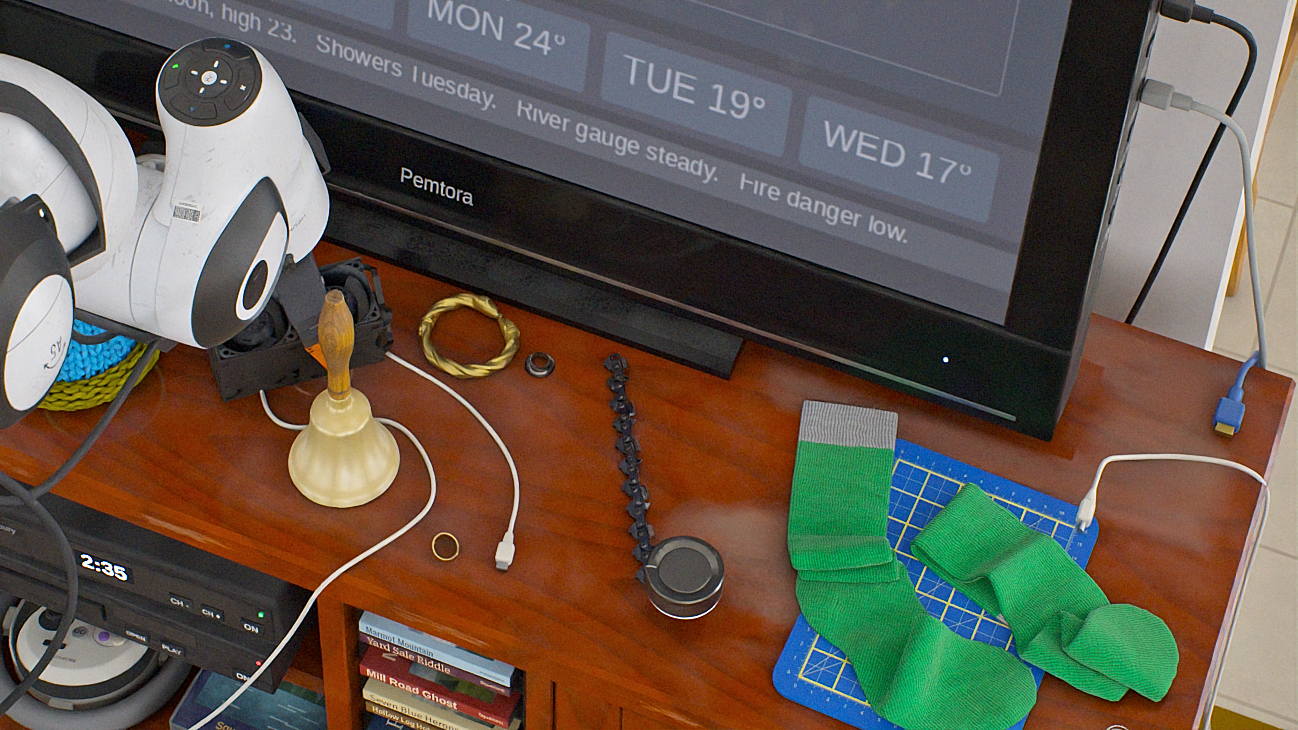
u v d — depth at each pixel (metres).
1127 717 1.943
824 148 2.024
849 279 2.066
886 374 2.088
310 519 2.025
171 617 2.148
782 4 1.982
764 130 2.035
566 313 2.150
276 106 1.829
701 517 2.040
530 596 1.989
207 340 1.830
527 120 2.104
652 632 1.973
